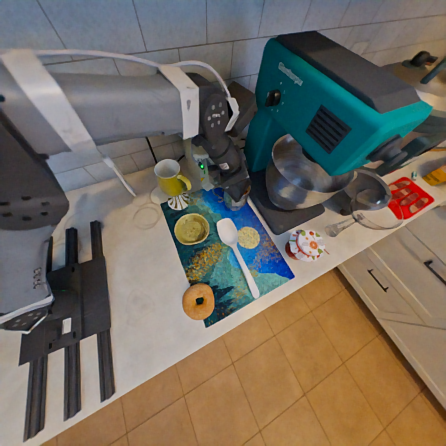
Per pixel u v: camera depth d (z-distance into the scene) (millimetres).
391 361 1115
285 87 310
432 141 440
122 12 283
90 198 522
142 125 175
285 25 406
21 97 108
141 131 179
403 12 517
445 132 461
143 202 525
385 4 471
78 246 452
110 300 398
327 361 1097
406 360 1122
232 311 400
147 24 307
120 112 153
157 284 419
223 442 911
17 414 307
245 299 414
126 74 353
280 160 492
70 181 504
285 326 1175
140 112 164
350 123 236
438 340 844
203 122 221
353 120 231
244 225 506
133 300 400
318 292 1289
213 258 455
